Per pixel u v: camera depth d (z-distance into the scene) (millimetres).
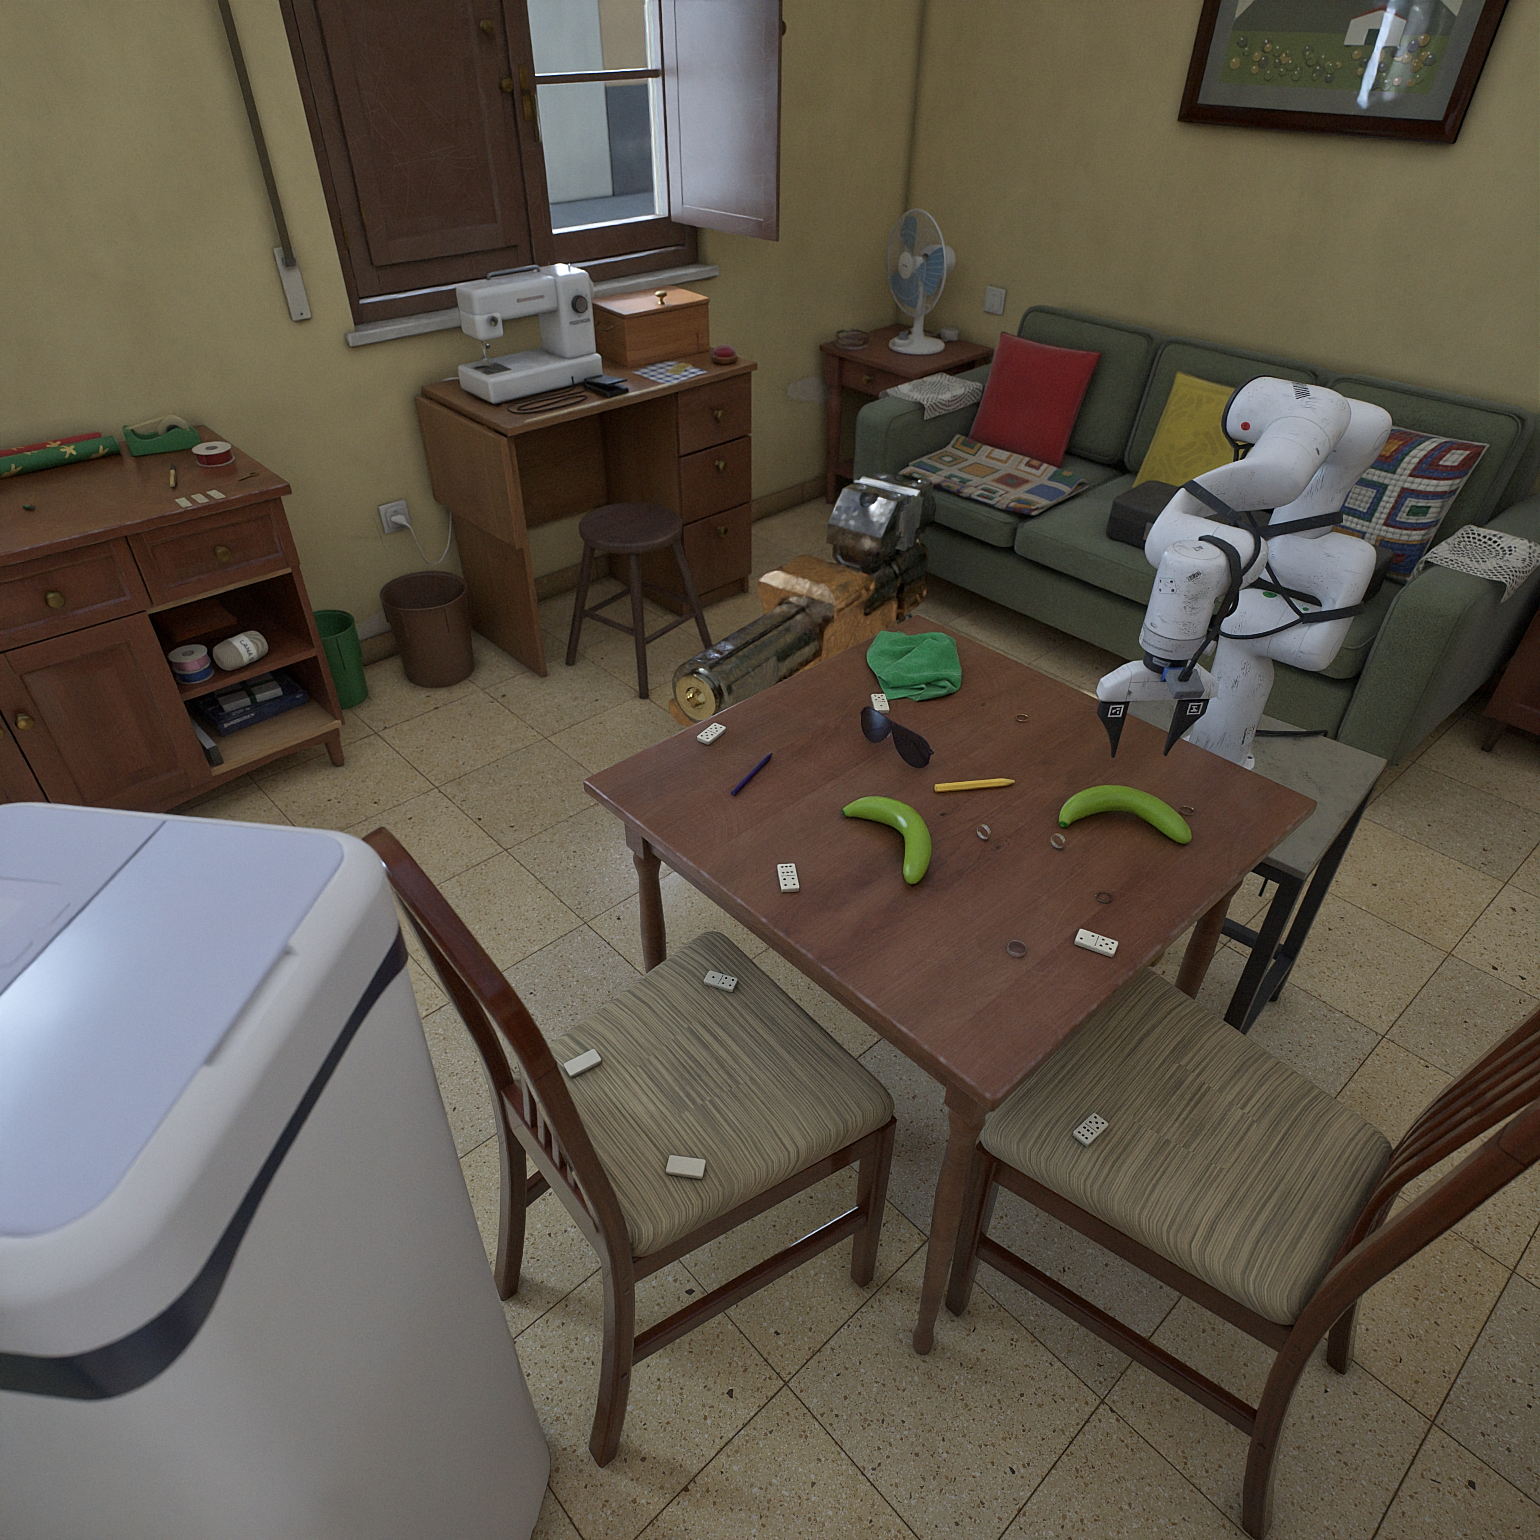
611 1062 1477
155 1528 789
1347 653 2526
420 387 2948
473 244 2909
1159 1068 1478
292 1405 778
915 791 1544
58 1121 628
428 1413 1047
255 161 2456
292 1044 715
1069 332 3334
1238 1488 1504
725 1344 1643
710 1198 1325
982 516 3145
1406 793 2756
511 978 2225
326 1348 821
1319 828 1688
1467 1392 1611
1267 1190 1336
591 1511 1471
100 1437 684
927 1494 1490
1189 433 3018
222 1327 677
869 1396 1587
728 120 2996
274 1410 754
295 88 2448
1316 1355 1646
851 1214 1578
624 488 3404
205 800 2689
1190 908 1357
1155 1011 1560
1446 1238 1799
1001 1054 1171
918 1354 1634
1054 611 3126
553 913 2378
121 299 2401
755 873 1401
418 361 2912
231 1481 746
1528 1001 2209
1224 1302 1288
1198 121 3047
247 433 2699
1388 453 2697
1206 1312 1692
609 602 3217
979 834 1464
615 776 1567
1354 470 1510
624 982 2218
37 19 2120
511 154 2889
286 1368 763
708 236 3369
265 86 2408
